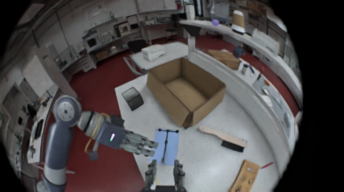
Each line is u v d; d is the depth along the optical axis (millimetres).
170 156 319
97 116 193
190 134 360
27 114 1289
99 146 1282
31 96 1731
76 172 961
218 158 260
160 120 434
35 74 934
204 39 3642
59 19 1593
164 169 290
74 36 2521
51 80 1268
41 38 1536
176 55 932
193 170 262
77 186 778
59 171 104
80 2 1618
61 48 2499
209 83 402
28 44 1092
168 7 2868
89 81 2749
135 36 3703
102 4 2146
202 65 570
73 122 151
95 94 2188
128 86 642
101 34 2998
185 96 490
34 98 1873
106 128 183
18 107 942
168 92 354
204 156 285
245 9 1259
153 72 487
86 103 2038
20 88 1134
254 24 1459
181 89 528
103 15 2518
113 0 2196
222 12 2716
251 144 228
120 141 199
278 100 239
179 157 310
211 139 321
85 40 2480
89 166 1054
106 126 183
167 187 101
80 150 1250
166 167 294
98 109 1822
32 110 1386
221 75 448
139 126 433
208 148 301
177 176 164
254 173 125
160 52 922
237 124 319
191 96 482
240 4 1285
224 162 240
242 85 336
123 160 1104
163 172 283
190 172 260
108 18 2698
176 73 568
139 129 423
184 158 302
